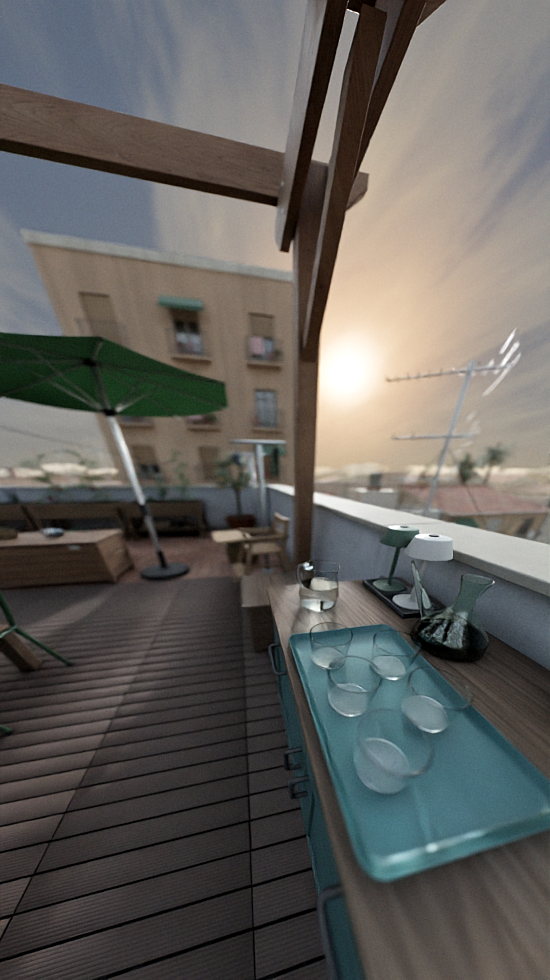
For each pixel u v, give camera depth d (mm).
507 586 547
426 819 272
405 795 293
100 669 1447
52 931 617
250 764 974
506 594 552
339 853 249
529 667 492
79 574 2463
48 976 561
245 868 716
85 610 2076
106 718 1156
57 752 1014
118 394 2277
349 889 228
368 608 709
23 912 657
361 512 1291
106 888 681
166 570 2790
